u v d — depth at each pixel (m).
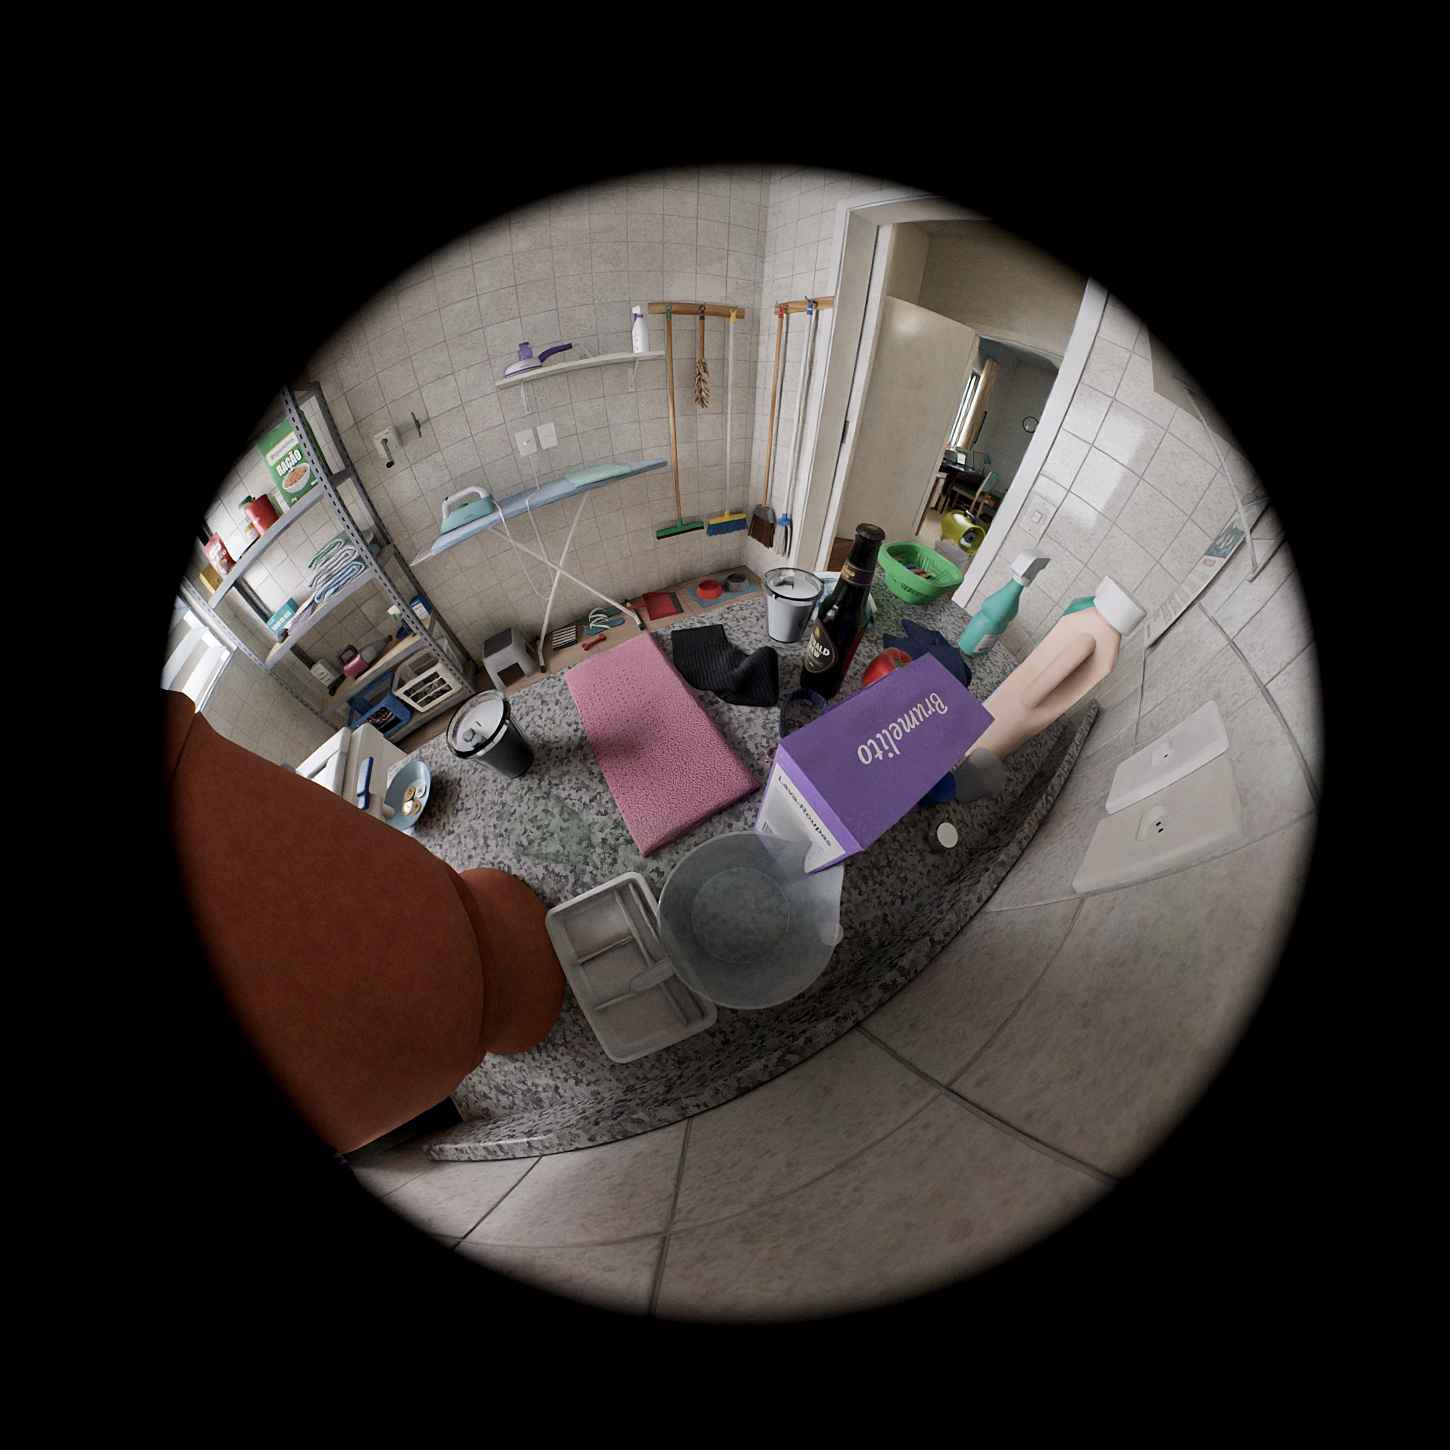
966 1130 0.050
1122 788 0.155
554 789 0.346
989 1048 0.086
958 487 3.173
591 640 1.697
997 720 0.324
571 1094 0.179
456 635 1.340
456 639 1.329
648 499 1.409
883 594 0.573
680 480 1.398
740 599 1.916
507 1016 0.165
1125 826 0.122
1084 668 0.229
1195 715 0.099
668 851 0.320
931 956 0.208
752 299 0.616
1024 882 0.205
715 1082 0.160
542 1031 0.203
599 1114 0.144
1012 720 0.303
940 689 0.197
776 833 0.262
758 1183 0.066
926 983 0.183
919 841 0.333
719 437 1.267
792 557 1.641
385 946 0.076
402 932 0.091
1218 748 0.065
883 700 0.189
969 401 2.314
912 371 1.135
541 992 0.213
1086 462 0.334
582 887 0.294
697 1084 0.164
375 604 0.884
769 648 0.428
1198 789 0.069
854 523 2.359
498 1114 0.144
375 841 0.106
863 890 0.306
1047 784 0.298
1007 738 0.318
